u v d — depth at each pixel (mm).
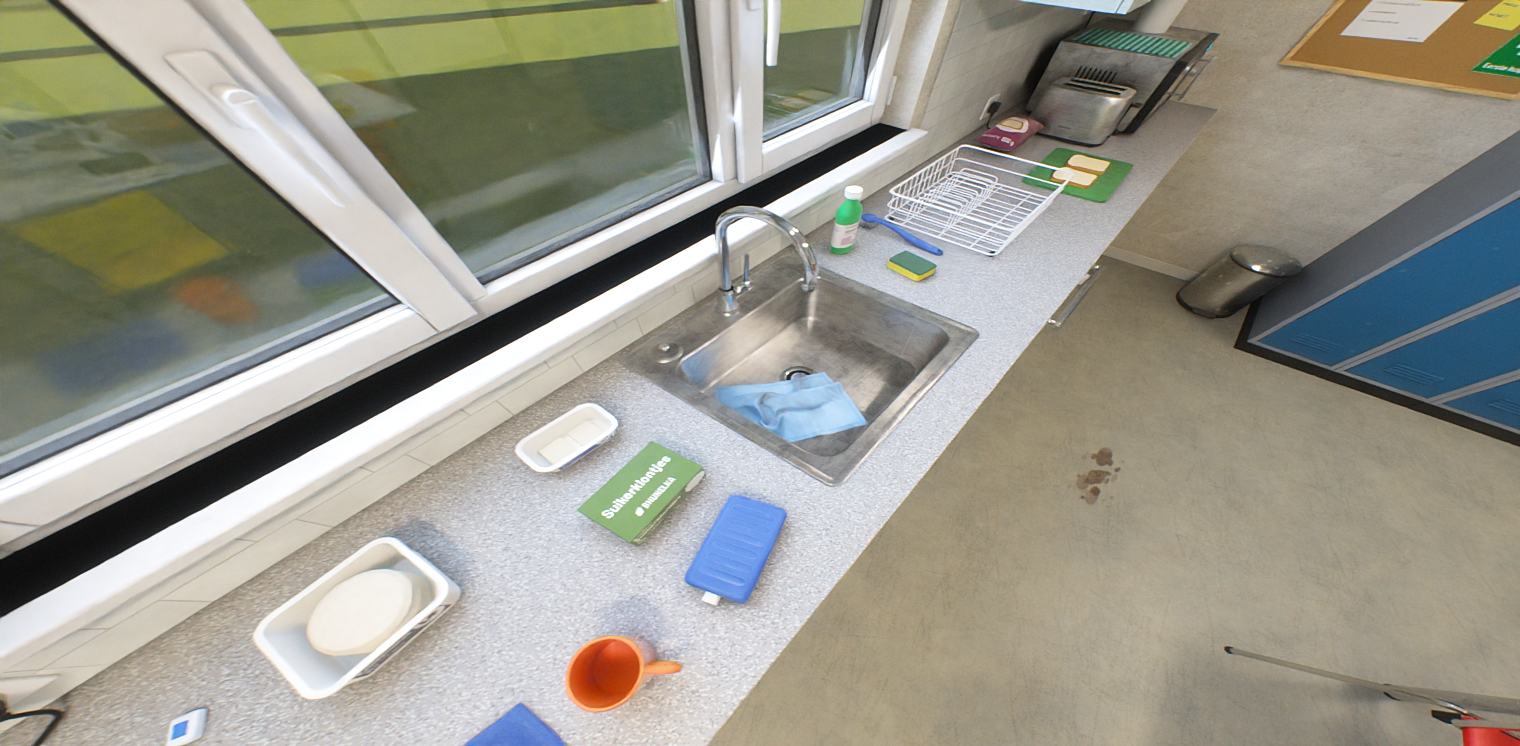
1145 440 1798
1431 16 1459
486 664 600
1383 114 1670
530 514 733
